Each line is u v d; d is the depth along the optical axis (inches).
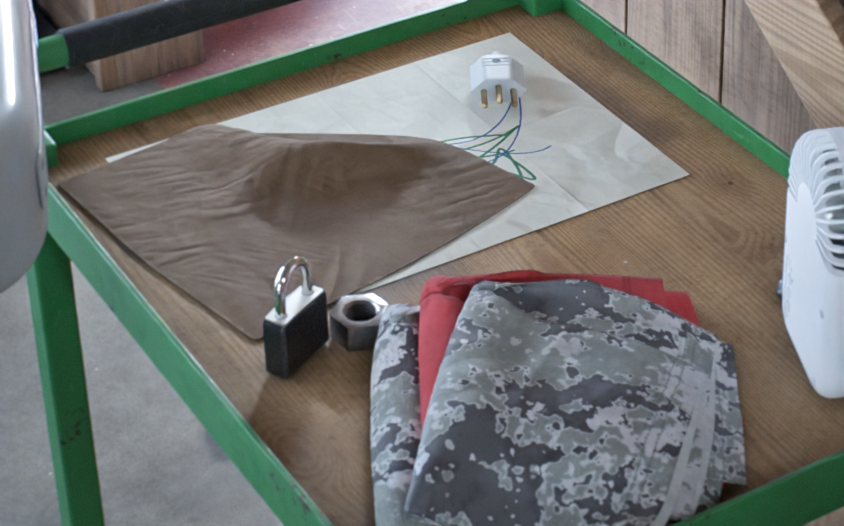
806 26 62.49
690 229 55.28
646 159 57.91
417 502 44.99
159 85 123.17
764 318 52.18
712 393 48.99
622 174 57.33
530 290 50.39
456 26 63.86
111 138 59.00
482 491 45.57
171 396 100.35
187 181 57.12
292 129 59.27
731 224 55.44
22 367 102.12
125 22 61.71
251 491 94.91
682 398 47.91
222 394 49.02
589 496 45.83
